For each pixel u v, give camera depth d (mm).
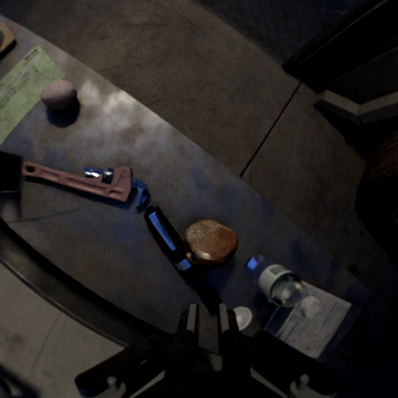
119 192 380
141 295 411
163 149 413
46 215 369
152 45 934
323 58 883
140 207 407
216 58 1002
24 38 334
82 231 385
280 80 1080
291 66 1019
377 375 1536
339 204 1183
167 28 945
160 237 378
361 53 698
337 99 998
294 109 1100
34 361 172
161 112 956
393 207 967
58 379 173
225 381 71
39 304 271
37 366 168
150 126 407
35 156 360
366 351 1382
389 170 766
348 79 880
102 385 71
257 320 467
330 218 1169
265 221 461
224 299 447
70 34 840
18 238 827
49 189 369
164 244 380
